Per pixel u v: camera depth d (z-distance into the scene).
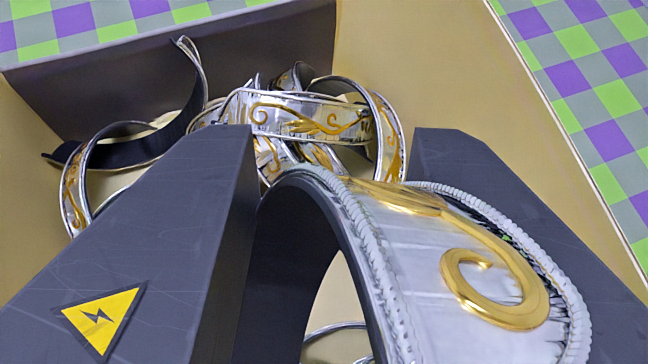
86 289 0.069
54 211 0.313
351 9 0.336
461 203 0.073
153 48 0.312
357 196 0.063
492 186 0.087
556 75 0.438
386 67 0.317
